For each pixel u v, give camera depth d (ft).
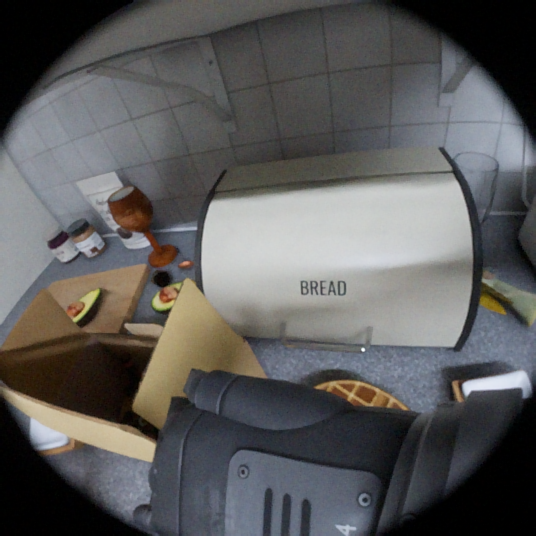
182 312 0.615
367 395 0.956
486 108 1.185
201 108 1.528
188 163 1.833
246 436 0.229
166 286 1.686
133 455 0.635
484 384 0.840
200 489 0.215
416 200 1.030
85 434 0.528
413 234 0.991
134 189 1.667
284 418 0.230
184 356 0.595
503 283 1.133
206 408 0.268
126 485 0.984
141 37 0.522
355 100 1.340
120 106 1.587
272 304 1.195
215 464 0.218
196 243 1.258
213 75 1.365
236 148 1.686
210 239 1.256
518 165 1.345
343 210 1.104
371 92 1.292
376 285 1.036
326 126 1.477
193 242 2.165
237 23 1.024
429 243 0.971
